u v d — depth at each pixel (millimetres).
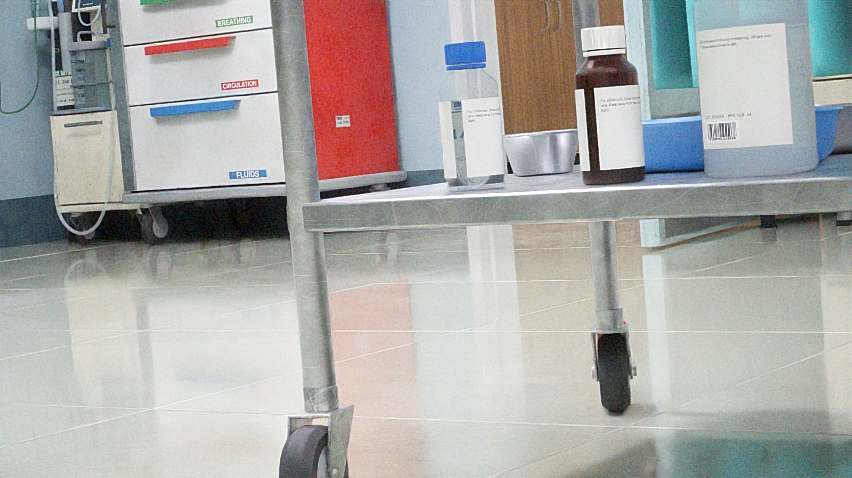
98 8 5390
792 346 2098
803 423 1615
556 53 7456
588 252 3644
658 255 3442
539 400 1864
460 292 3049
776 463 1454
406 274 3488
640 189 1195
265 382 2162
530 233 4327
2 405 2150
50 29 5606
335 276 3575
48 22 5552
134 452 1755
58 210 5382
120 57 5015
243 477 1582
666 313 2516
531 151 1512
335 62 4877
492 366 2138
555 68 7446
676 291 2785
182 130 4926
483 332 2472
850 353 2005
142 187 5035
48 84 5808
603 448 1577
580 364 2095
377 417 1844
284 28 1354
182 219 5634
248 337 2646
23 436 1905
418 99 5079
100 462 1715
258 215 5452
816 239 3503
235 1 4769
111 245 5279
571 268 3321
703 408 1734
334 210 1345
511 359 2184
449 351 2304
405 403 1917
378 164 5018
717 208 1164
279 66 1360
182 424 1902
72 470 1685
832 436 1545
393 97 5128
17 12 5711
